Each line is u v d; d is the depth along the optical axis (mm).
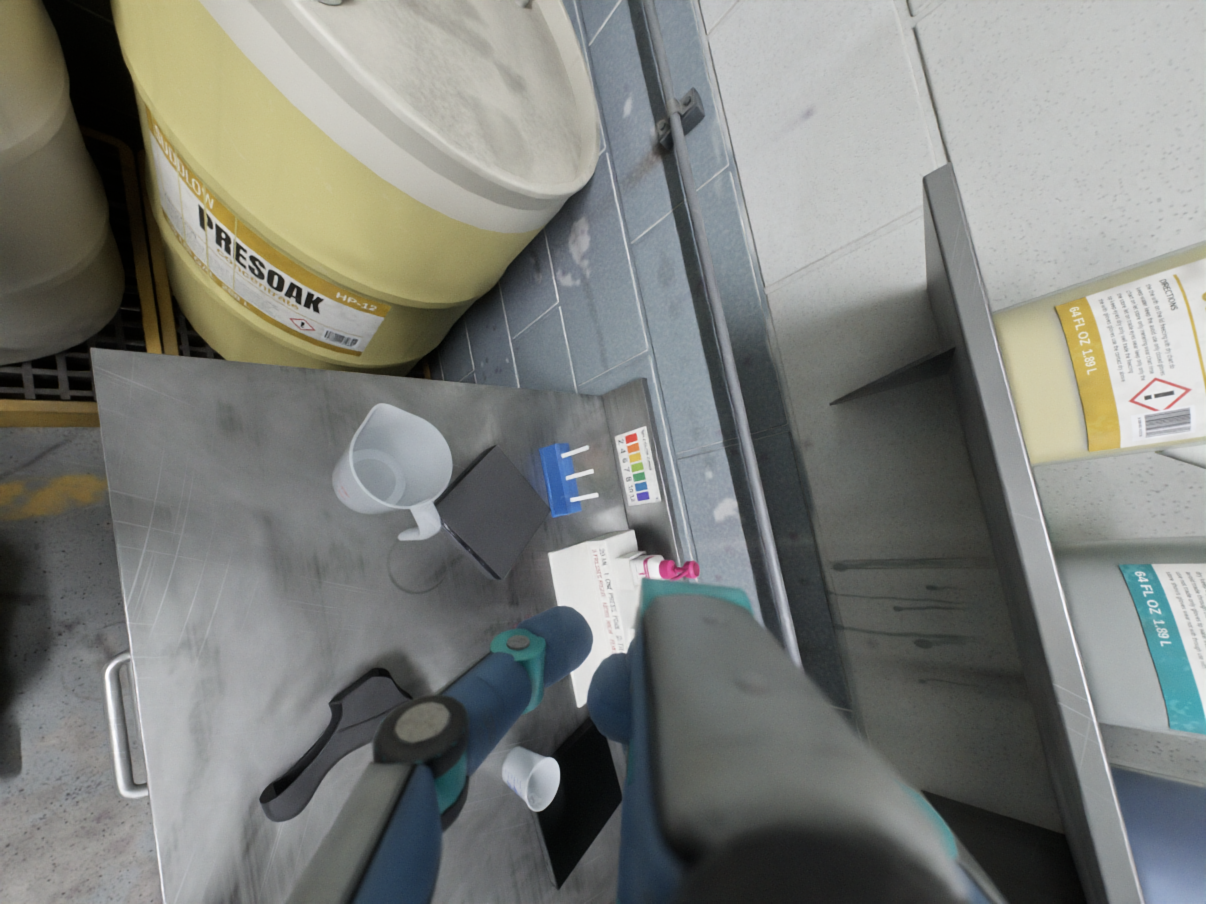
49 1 656
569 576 595
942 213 229
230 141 446
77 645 781
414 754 57
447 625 452
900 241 435
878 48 431
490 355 1053
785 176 509
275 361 847
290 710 339
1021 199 370
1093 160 339
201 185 519
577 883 515
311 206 489
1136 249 329
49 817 725
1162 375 206
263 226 525
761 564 585
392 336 782
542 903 475
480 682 73
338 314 683
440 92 458
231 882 296
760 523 533
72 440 823
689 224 610
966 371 250
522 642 88
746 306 561
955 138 397
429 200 478
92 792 763
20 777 711
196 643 306
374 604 401
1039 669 257
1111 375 217
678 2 586
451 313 792
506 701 74
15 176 465
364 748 373
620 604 605
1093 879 248
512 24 584
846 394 486
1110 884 210
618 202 707
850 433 487
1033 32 355
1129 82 323
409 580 430
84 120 829
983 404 226
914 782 477
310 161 438
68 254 597
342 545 390
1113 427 222
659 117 628
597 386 786
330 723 354
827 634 530
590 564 634
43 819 720
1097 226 341
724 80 551
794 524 546
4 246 513
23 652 736
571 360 837
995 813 425
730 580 623
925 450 438
